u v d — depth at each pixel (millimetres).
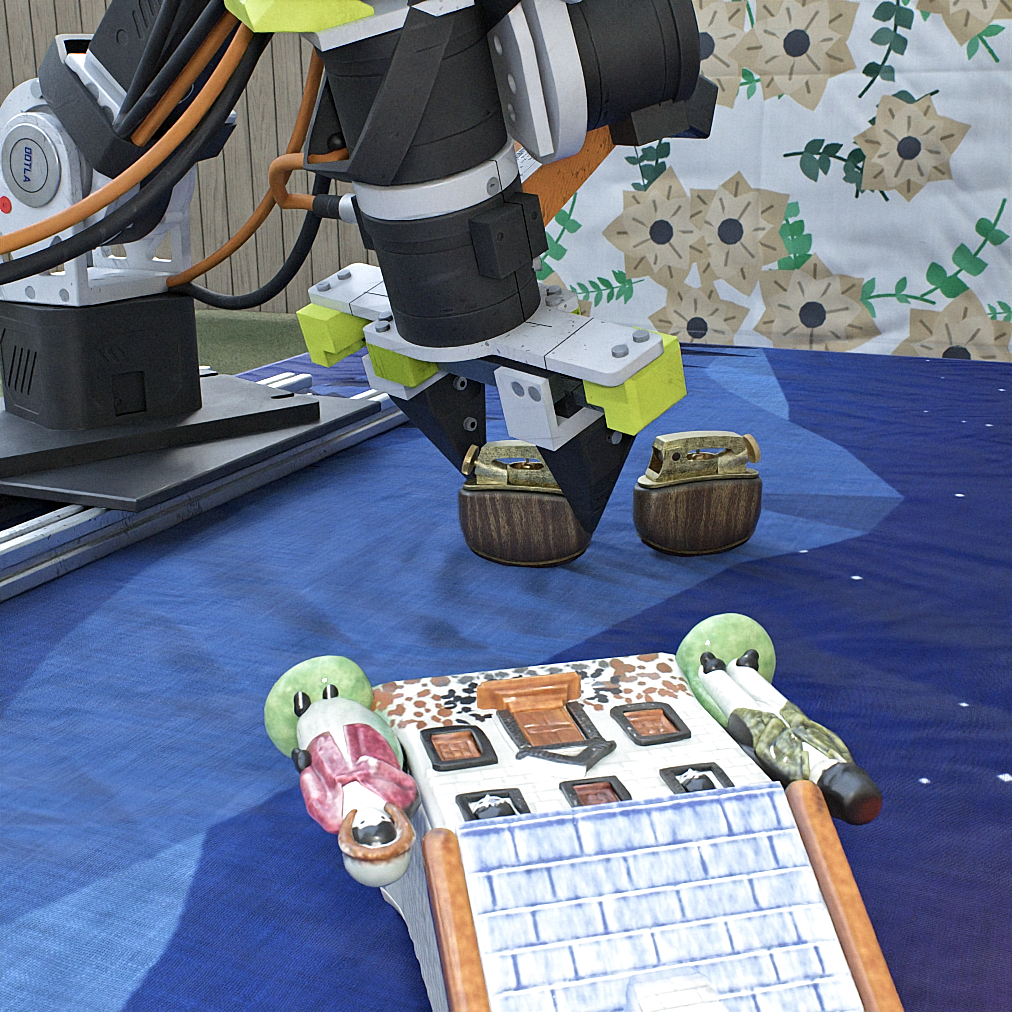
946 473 673
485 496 538
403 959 295
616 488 654
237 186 6260
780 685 431
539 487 533
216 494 628
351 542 578
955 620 483
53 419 631
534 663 451
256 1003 281
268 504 635
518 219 447
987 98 917
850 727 402
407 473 686
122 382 644
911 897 316
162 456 619
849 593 511
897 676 437
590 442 488
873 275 979
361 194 452
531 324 473
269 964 294
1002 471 676
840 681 434
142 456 620
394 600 510
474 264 455
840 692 426
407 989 285
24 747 396
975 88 918
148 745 396
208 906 316
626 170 1034
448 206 441
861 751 387
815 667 445
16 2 6417
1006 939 300
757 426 776
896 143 949
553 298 482
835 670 442
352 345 546
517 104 447
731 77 983
